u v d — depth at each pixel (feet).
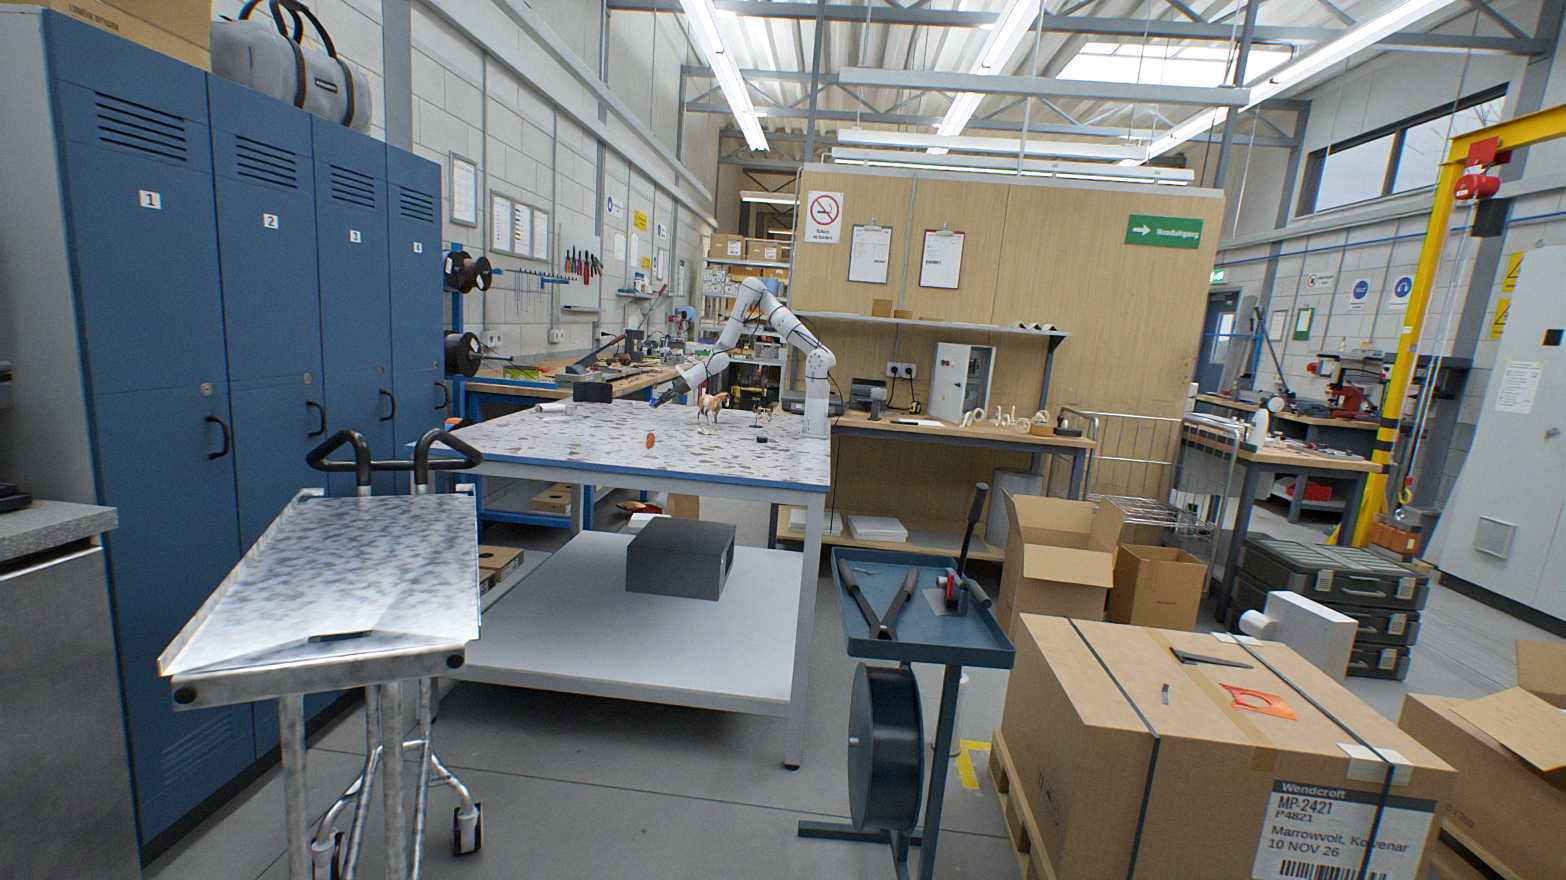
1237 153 26.711
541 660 7.009
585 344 17.356
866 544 11.438
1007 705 6.775
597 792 6.266
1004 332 12.751
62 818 4.053
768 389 33.042
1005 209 12.361
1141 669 5.718
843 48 21.578
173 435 4.828
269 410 5.639
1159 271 12.333
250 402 5.446
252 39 5.832
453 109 10.703
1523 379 12.893
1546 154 14.845
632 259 20.579
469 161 11.219
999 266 12.547
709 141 30.169
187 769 5.189
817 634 9.777
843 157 12.669
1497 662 10.685
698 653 7.411
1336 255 20.859
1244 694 5.436
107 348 4.335
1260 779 4.774
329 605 3.170
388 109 9.183
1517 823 5.538
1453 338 16.663
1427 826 4.713
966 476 13.299
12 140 4.013
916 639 4.344
